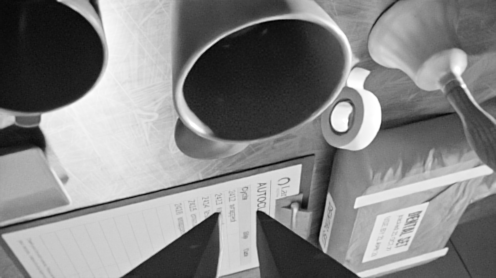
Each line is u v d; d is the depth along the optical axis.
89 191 0.524
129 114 0.462
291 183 0.608
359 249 0.655
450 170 0.570
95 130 0.465
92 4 0.273
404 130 0.574
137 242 0.610
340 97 0.506
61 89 0.307
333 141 0.504
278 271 0.105
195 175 0.553
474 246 2.160
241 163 0.560
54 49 0.327
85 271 0.625
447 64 0.437
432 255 0.733
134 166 0.515
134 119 0.468
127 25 0.394
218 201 0.594
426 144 0.563
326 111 0.518
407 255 0.712
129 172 0.520
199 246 0.117
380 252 0.675
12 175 0.469
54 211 0.532
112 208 0.550
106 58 0.284
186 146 0.443
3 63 0.314
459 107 0.423
